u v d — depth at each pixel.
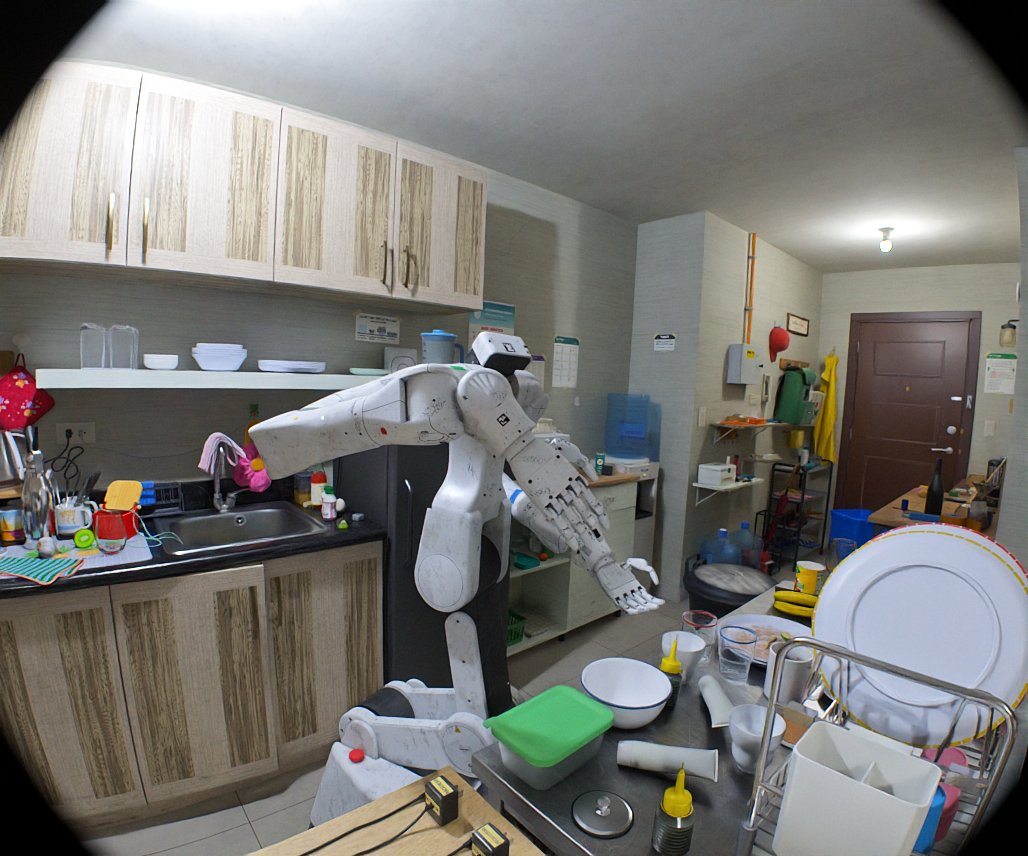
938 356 3.806
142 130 1.371
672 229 3.231
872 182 2.382
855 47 1.381
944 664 0.489
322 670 1.688
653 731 0.855
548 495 0.716
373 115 2.041
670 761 0.733
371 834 0.616
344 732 1.387
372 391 0.940
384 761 1.302
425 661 1.919
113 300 1.630
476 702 1.218
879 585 0.567
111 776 1.265
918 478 3.955
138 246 1.416
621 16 1.383
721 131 2.049
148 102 1.366
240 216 1.596
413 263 2.029
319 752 1.769
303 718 1.655
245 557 1.467
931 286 3.808
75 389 1.583
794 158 2.230
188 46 1.482
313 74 1.718
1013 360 3.411
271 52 1.567
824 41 1.381
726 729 0.858
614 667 0.963
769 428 3.965
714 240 3.153
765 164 2.330
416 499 1.820
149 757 1.335
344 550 1.701
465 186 2.145
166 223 1.457
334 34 1.489
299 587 1.611
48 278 1.488
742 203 2.884
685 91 1.768
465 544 1.154
